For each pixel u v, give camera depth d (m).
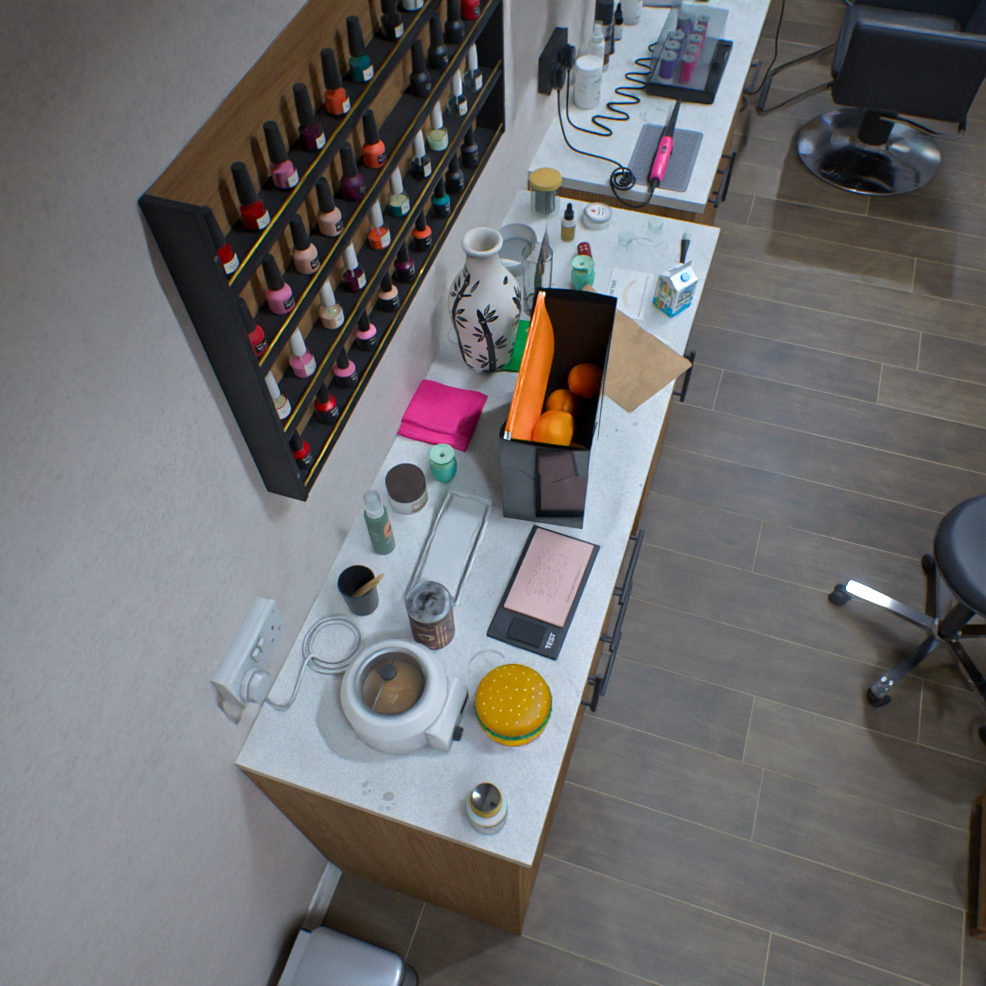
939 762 2.268
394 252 1.332
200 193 0.919
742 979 2.009
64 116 0.724
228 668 1.250
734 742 2.306
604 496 1.651
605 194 2.163
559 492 1.521
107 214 0.802
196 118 0.889
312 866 1.953
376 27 1.202
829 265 3.268
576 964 2.032
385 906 2.107
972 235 3.341
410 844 1.492
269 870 1.686
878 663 2.417
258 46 0.959
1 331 0.719
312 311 1.238
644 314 1.899
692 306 1.914
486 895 1.698
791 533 2.647
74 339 0.803
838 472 2.764
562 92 2.312
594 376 1.668
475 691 1.448
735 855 2.155
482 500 1.632
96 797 1.036
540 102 2.129
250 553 1.259
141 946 1.249
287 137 1.055
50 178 0.727
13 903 0.934
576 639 1.495
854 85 3.126
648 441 1.719
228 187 0.965
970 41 2.902
